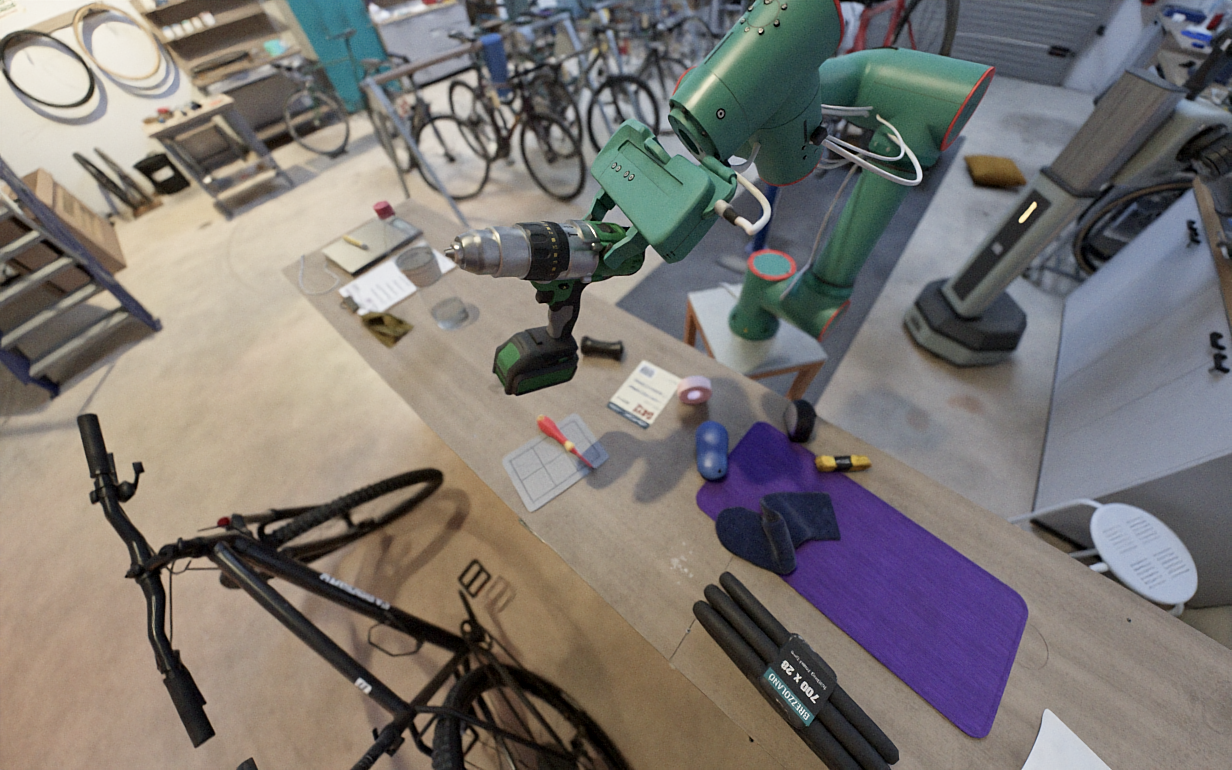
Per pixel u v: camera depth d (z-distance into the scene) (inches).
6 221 97.25
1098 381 58.36
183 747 46.99
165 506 68.98
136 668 52.81
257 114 179.33
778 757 17.29
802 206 113.31
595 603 55.55
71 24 119.43
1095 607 19.51
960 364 73.63
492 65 106.05
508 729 47.43
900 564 21.60
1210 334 41.35
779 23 10.59
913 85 20.36
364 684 29.07
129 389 88.70
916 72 20.18
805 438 26.08
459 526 63.58
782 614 20.78
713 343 40.04
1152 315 54.04
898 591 20.80
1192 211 55.96
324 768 45.63
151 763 45.85
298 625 29.13
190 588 59.72
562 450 27.59
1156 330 51.77
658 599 21.68
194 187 163.10
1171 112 39.63
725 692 18.94
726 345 39.76
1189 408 40.62
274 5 163.12
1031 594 20.23
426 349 34.74
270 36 167.54
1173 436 40.86
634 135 14.38
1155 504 42.11
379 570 60.09
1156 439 42.87
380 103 89.06
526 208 123.50
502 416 29.82
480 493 66.82
